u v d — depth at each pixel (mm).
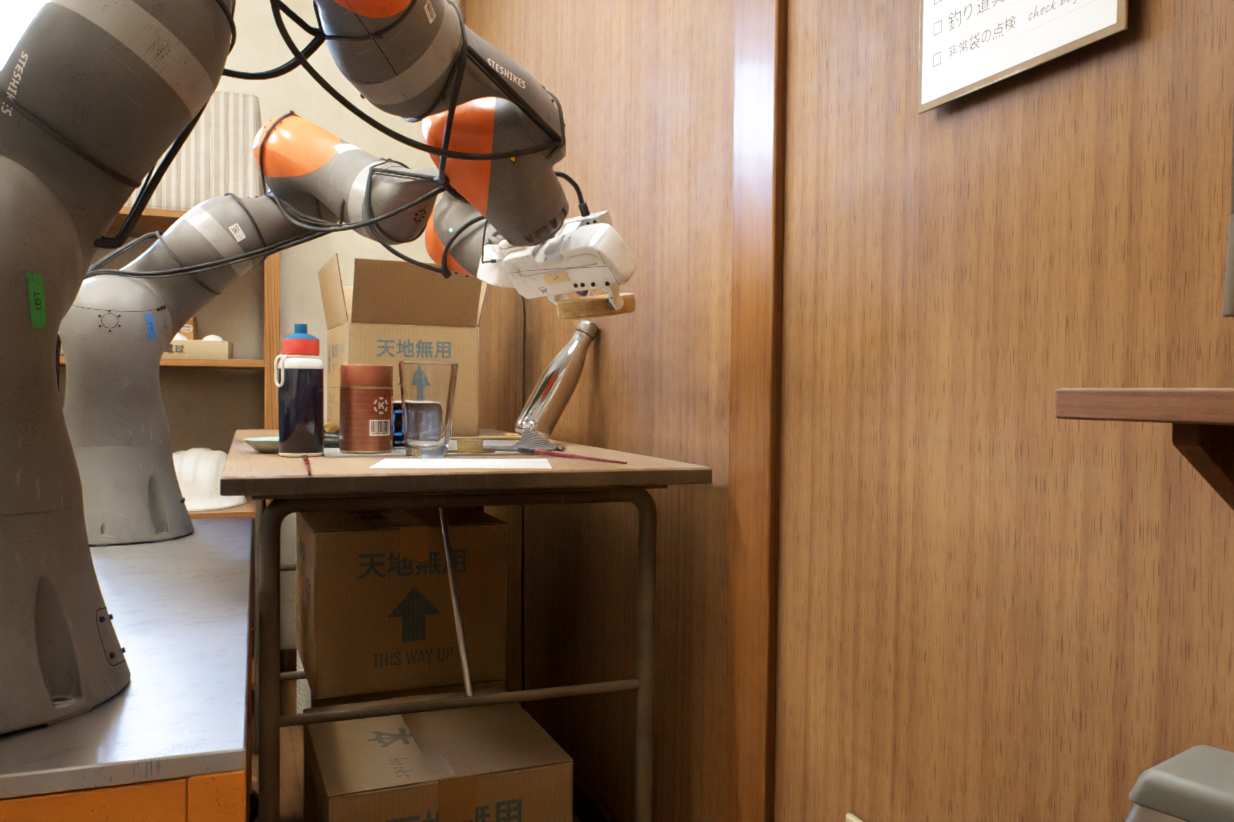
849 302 1091
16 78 770
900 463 1005
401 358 2032
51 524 759
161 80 785
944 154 942
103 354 1531
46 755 665
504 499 1316
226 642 964
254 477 1121
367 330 2003
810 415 1166
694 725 1470
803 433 1181
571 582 2032
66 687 758
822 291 1142
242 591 1206
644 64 1658
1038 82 829
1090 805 778
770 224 1224
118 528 1546
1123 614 748
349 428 1461
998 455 873
